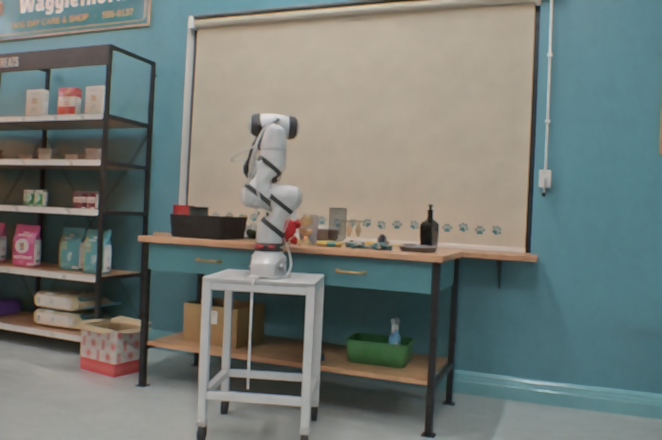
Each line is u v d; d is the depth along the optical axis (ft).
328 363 9.173
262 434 8.141
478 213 10.769
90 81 13.715
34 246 12.739
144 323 10.054
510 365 10.380
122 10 13.389
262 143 8.226
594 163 9.944
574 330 10.021
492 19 10.753
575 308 10.021
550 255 10.174
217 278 7.696
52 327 12.450
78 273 12.054
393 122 11.365
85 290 13.685
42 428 7.867
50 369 10.767
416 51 11.232
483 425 8.910
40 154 12.640
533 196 10.284
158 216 12.992
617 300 9.792
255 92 12.406
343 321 11.470
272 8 12.125
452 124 10.966
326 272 8.912
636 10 9.732
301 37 12.072
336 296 11.527
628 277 9.738
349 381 11.059
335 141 11.764
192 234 10.042
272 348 10.028
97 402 9.089
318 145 11.889
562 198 10.117
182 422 8.439
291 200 8.148
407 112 11.272
